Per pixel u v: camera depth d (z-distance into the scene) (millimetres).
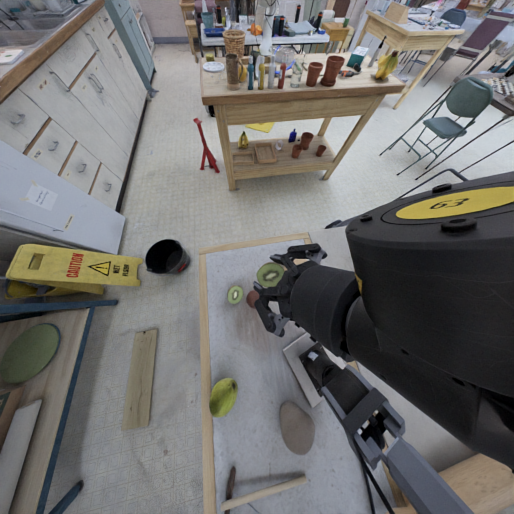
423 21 1786
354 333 79
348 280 94
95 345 1027
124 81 1789
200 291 427
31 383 773
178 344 1041
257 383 343
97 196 1210
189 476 793
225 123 1005
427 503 139
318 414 323
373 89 934
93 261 938
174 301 1159
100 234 1142
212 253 476
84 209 1050
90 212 1090
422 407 57
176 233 1412
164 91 2578
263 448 300
